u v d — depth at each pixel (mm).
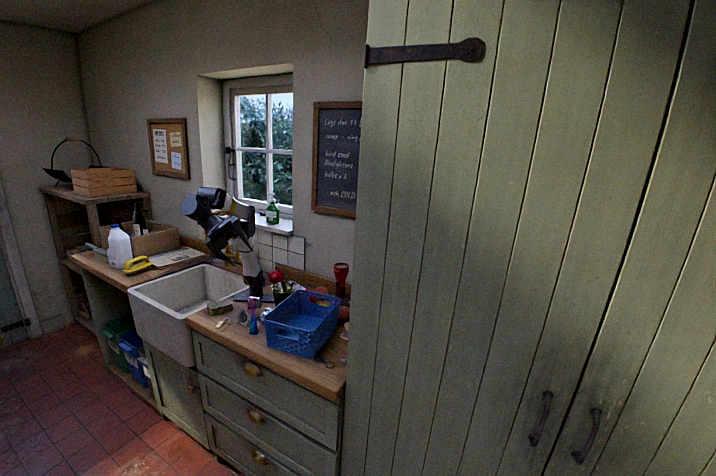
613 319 577
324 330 1145
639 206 526
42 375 2032
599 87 501
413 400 858
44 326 2452
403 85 660
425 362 808
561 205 575
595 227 556
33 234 2289
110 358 2136
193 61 1664
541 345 655
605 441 635
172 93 1815
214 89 1794
